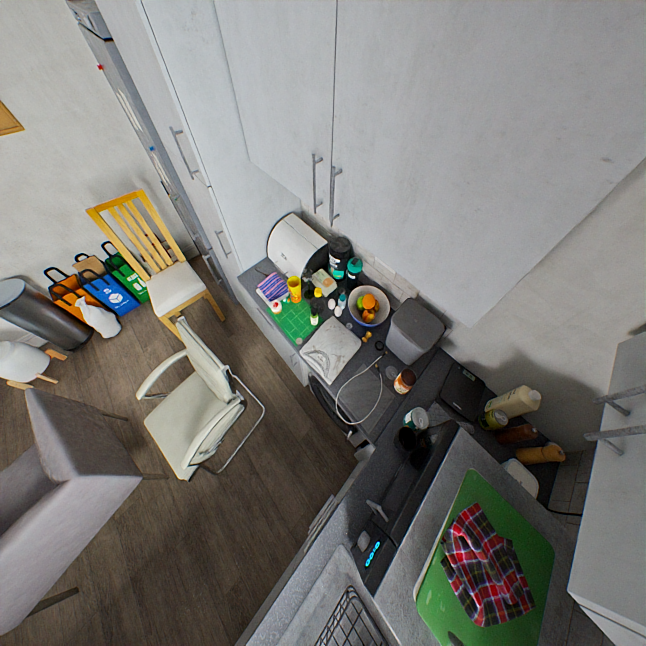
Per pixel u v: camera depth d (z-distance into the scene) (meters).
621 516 0.341
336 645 0.641
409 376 0.992
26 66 1.337
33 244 1.740
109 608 1.277
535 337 0.760
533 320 0.738
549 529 0.551
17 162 1.491
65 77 1.451
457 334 1.010
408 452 0.864
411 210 0.537
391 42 0.400
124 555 1.389
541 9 0.271
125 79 1.001
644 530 0.310
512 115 0.333
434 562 0.501
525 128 0.330
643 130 0.260
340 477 1.614
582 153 0.302
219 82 0.802
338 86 0.518
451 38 0.340
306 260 1.214
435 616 0.460
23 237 1.684
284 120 0.716
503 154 0.362
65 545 1.065
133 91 1.037
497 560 0.498
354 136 0.553
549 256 0.622
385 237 0.643
